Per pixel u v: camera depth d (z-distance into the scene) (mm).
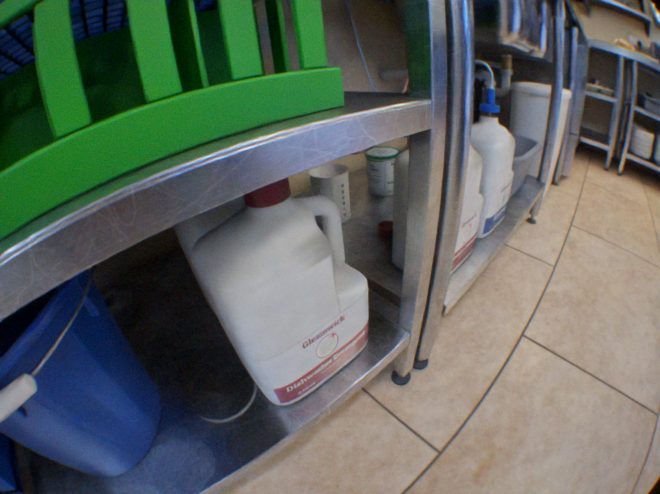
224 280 235
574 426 363
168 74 130
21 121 132
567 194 1131
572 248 801
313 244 266
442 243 377
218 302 241
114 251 122
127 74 180
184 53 157
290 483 394
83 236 109
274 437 318
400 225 508
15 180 92
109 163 127
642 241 751
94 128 114
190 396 372
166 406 356
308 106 196
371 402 515
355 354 402
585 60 827
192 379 397
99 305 265
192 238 372
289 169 174
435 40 210
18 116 129
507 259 810
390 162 784
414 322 421
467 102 268
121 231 122
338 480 393
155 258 721
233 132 169
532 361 515
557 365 487
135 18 102
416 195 312
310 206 308
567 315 589
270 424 334
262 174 163
